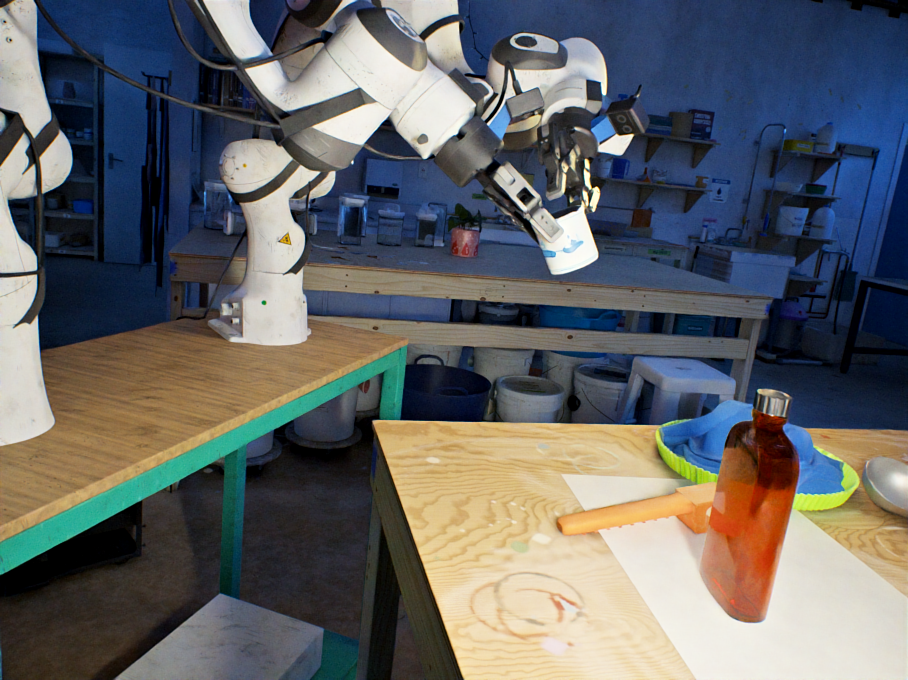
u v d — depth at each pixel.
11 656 1.770
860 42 6.219
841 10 6.104
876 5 6.256
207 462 0.963
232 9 0.742
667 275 3.422
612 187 5.995
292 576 2.234
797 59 6.116
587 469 0.988
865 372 6.054
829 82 6.241
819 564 0.795
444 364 3.473
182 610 2.015
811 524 0.893
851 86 6.301
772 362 5.981
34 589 2.033
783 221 6.202
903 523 0.928
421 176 5.590
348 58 0.709
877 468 0.985
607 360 3.954
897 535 0.891
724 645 0.631
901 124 6.515
